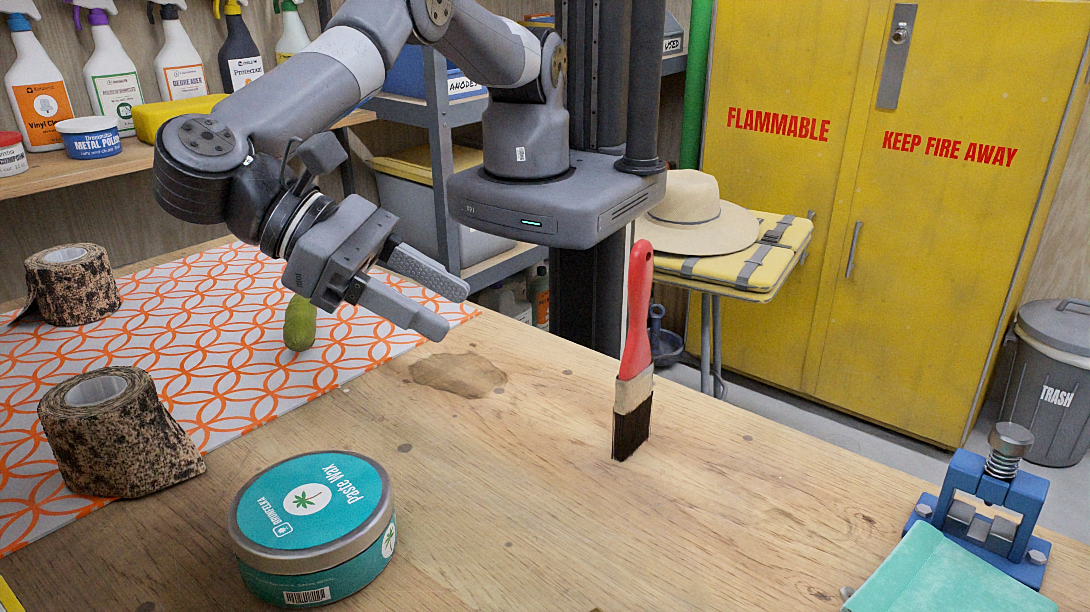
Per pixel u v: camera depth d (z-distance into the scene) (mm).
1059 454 1967
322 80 654
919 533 526
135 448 585
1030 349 1926
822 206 1974
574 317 1503
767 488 602
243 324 860
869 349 2033
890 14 1706
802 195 1999
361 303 567
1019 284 1916
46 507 581
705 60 2241
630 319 582
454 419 692
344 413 702
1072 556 534
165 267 1014
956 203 1758
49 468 624
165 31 1441
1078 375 1847
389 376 761
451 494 598
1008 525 527
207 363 780
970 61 1637
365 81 702
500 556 537
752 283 1513
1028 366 1941
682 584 512
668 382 748
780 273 1561
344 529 493
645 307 581
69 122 1289
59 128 1249
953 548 516
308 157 524
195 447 626
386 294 561
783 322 2177
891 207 1859
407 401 720
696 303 2356
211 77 1586
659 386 741
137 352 802
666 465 629
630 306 575
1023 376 1962
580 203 1069
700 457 639
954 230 1783
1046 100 1572
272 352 800
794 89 1911
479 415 698
